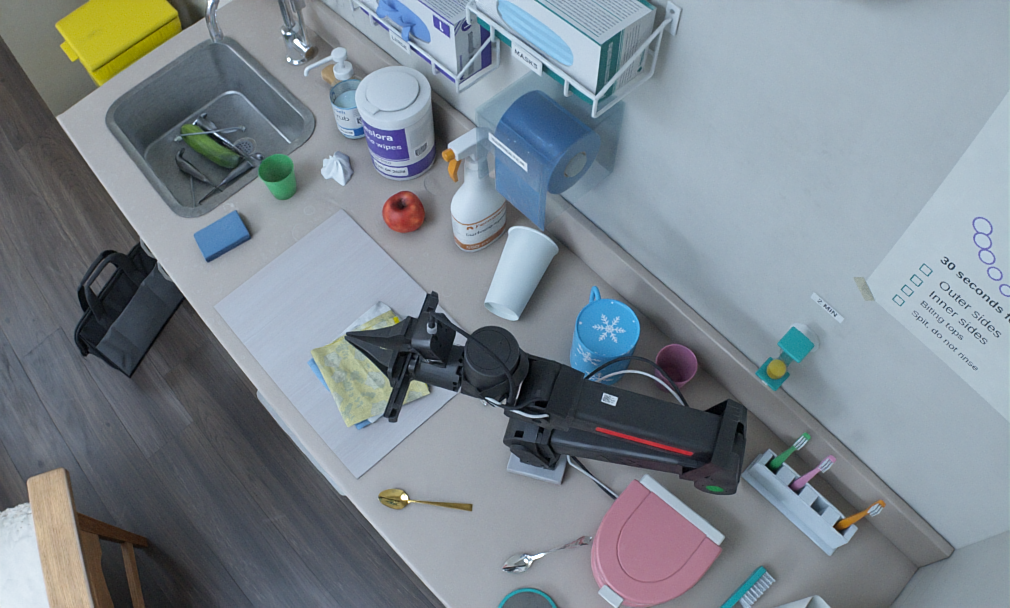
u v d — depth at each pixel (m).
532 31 0.824
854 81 0.666
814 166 0.782
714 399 1.215
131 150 1.446
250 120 1.660
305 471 2.051
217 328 1.273
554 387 0.913
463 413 1.207
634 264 1.212
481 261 1.330
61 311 2.270
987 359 0.740
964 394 0.805
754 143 0.834
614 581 0.999
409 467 1.168
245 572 1.923
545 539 1.118
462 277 1.316
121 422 2.107
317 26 1.552
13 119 2.649
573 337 1.174
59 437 2.081
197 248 1.345
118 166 1.434
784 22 0.686
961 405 0.820
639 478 1.159
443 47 1.047
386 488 1.153
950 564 0.974
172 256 1.338
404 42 1.101
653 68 0.851
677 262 1.130
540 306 1.291
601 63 0.774
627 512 1.042
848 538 1.049
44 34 2.210
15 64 2.790
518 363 0.885
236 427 2.105
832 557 1.096
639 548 1.019
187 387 2.158
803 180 0.810
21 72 2.766
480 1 0.858
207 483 2.031
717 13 0.746
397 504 1.138
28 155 2.563
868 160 0.715
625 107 0.979
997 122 0.565
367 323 1.258
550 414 0.912
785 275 0.944
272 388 1.225
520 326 1.275
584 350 1.135
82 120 1.493
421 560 1.104
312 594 1.901
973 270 0.686
